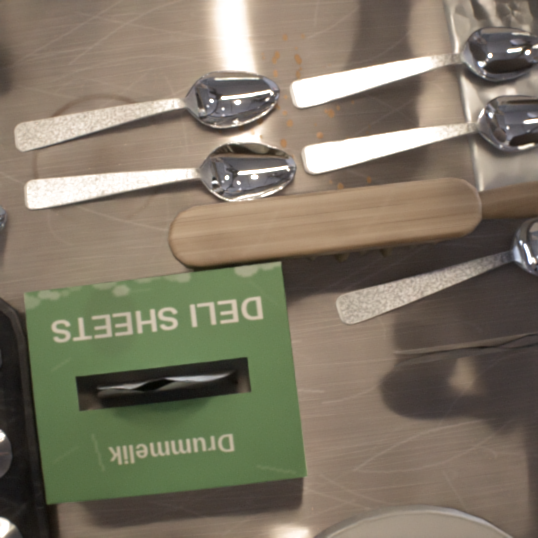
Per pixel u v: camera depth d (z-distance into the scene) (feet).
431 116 2.051
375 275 2.001
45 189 2.005
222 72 2.020
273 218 1.771
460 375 1.976
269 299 1.753
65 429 1.714
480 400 1.969
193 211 1.771
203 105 2.017
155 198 2.016
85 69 2.053
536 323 1.993
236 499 1.934
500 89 2.062
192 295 1.752
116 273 1.993
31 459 1.880
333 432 1.956
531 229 1.999
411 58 2.069
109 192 1.982
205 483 1.706
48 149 2.027
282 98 2.051
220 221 1.769
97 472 1.705
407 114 2.051
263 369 1.736
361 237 1.769
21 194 2.013
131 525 1.922
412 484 1.943
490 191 1.796
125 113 1.994
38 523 1.864
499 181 2.033
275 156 2.013
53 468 1.704
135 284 1.753
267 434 1.720
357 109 2.050
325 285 1.997
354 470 1.946
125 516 1.924
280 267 1.762
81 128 2.008
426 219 1.776
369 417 1.961
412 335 1.986
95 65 2.055
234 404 1.726
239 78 2.033
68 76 2.051
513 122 2.046
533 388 1.974
